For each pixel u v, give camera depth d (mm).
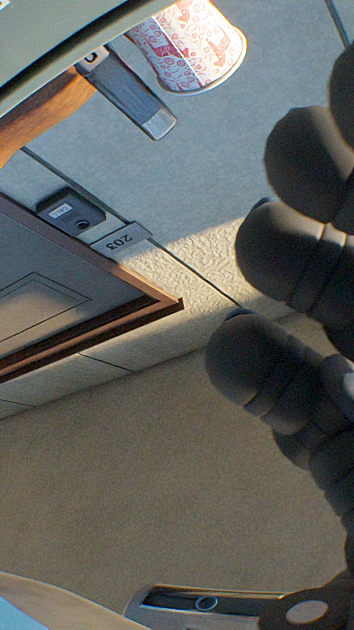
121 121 848
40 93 407
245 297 1640
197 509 1820
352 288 88
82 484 2126
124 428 2097
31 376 1978
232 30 327
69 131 846
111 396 2179
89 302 1527
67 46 274
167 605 465
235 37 329
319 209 72
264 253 91
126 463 2042
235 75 787
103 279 1413
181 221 1175
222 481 1804
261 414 105
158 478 1945
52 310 1527
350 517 93
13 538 2247
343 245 90
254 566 1634
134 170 979
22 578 347
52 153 889
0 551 2269
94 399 2223
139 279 1372
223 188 1083
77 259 1291
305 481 1643
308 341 1789
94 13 257
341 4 647
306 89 834
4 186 943
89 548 2011
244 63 763
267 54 748
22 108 416
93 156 919
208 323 1789
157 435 2005
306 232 89
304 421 101
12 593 297
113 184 1007
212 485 1819
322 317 94
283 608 99
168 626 443
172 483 1907
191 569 1753
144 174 996
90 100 789
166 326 1745
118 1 251
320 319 95
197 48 312
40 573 2105
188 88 346
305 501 1620
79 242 1158
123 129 868
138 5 252
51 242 1197
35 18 250
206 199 1111
